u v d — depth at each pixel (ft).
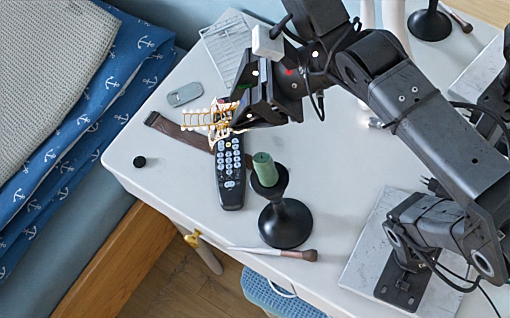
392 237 3.034
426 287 3.275
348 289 3.300
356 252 3.363
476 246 2.138
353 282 3.289
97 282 4.582
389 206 3.481
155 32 4.613
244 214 3.518
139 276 5.150
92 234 4.390
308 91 2.460
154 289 5.864
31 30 4.640
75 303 4.421
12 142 4.333
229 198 3.457
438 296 3.253
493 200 2.045
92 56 4.438
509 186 2.067
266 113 2.590
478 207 1.974
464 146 2.091
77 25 4.515
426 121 2.131
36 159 4.223
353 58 2.259
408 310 3.190
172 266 5.969
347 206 3.539
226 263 5.986
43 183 4.223
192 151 3.698
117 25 4.388
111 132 4.411
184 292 5.854
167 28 5.188
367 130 3.757
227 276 5.928
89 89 4.443
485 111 2.514
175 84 3.915
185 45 5.281
